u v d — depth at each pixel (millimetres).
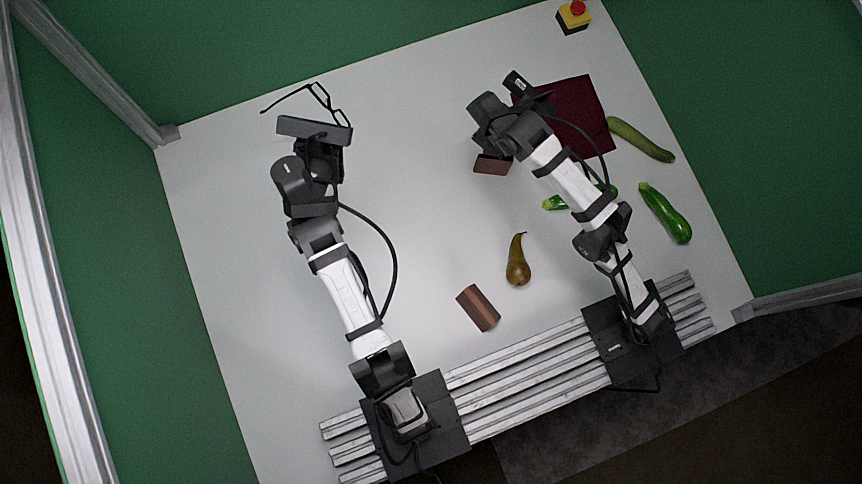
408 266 1421
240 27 1218
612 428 2119
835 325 2232
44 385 624
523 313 1404
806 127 1071
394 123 1504
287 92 1514
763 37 1091
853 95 936
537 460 2086
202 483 979
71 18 987
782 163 1171
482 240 1441
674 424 2128
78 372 653
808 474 2097
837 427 2141
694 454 2107
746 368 2183
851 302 2257
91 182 993
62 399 630
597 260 1108
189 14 1114
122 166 1189
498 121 1082
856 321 2239
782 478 2092
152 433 867
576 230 1455
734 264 1448
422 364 1369
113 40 1090
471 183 1473
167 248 1300
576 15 1535
